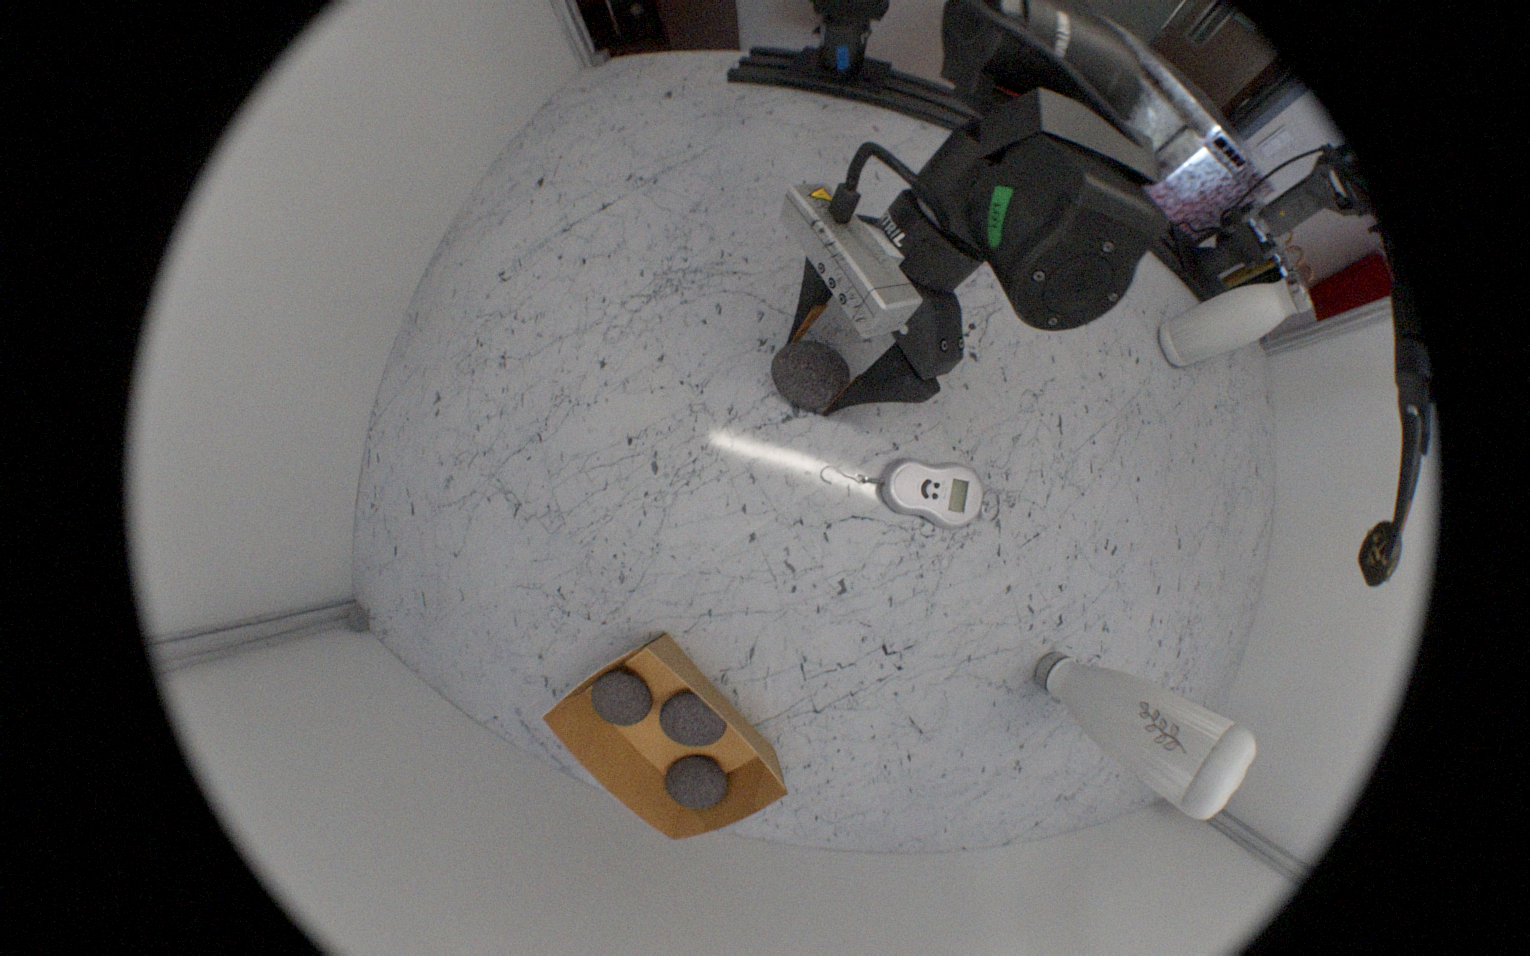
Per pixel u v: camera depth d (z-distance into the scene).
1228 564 0.315
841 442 0.319
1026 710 0.309
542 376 0.321
